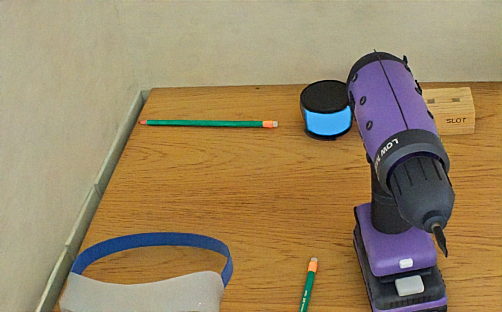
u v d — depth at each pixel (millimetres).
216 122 931
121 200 854
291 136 898
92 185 884
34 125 745
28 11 729
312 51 945
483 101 895
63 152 809
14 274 703
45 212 768
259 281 730
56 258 790
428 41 904
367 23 903
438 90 870
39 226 754
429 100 862
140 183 872
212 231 793
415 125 539
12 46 700
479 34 884
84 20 858
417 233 664
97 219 835
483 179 791
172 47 978
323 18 909
